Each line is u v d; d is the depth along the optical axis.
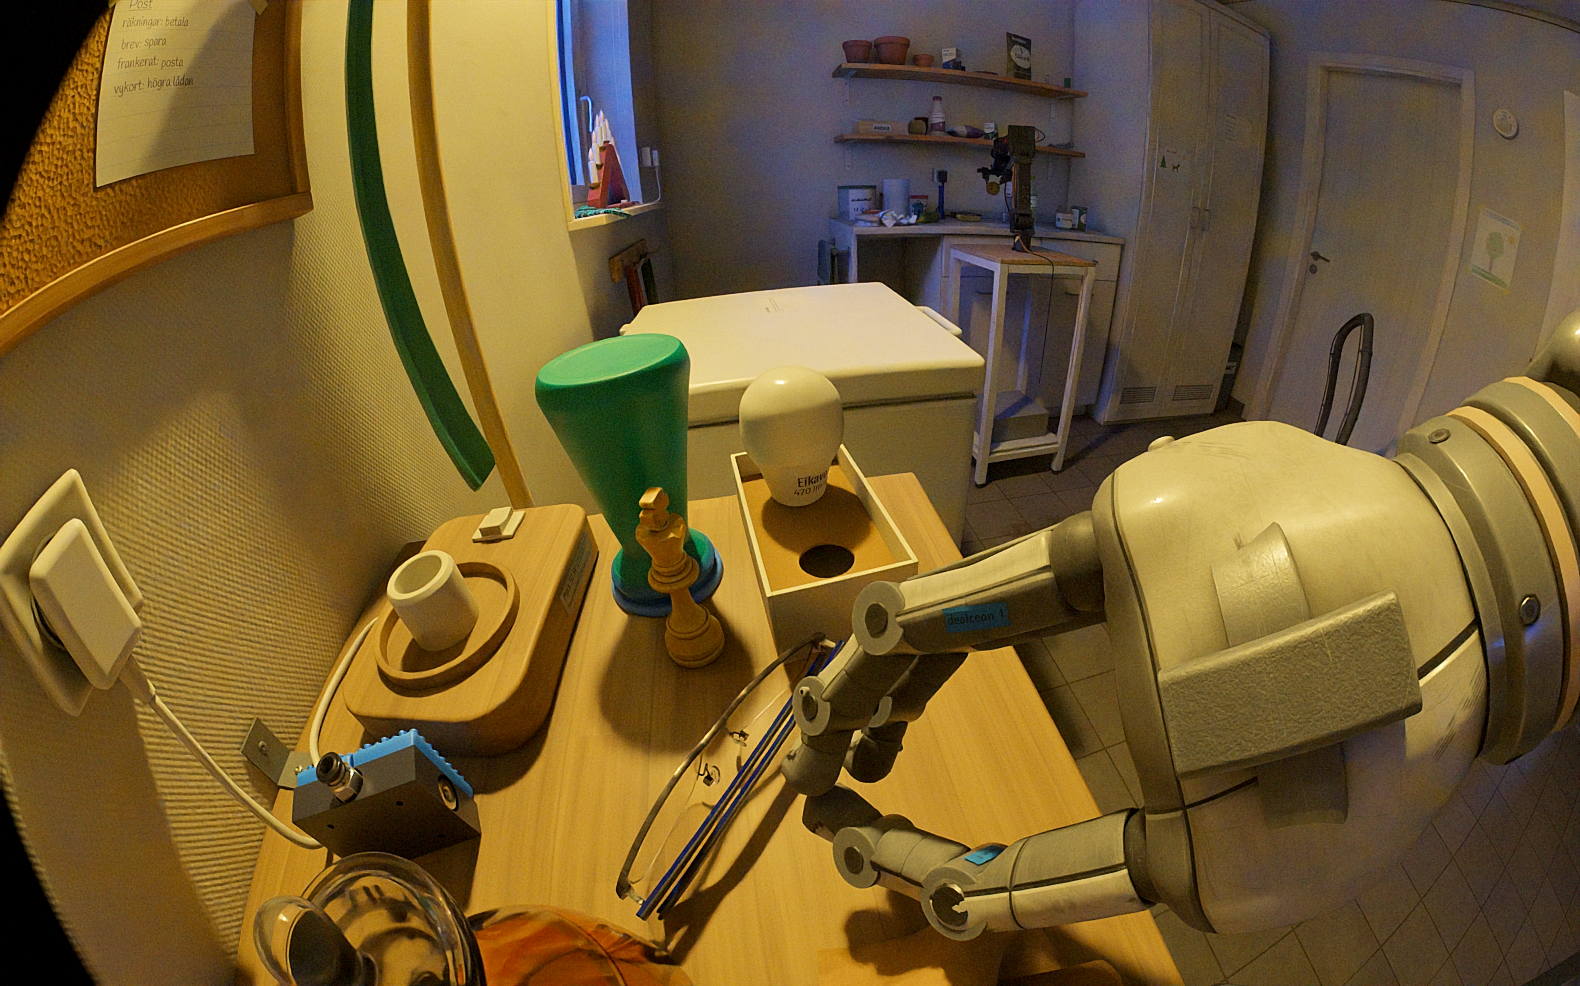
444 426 0.343
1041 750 0.204
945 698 0.230
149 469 0.095
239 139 0.108
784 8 1.559
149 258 0.069
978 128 1.873
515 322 0.580
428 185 0.289
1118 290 2.058
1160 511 0.072
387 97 0.250
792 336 0.750
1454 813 0.606
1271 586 0.055
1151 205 1.765
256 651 0.161
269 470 0.189
